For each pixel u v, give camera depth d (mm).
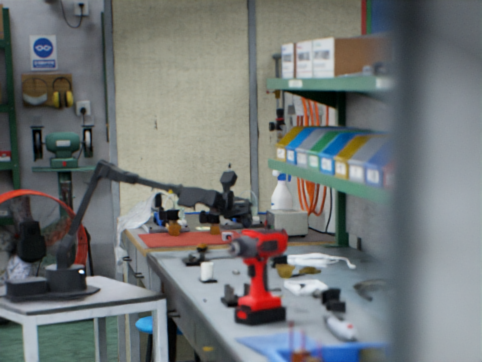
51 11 7615
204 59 5131
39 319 3574
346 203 4088
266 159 5284
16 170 7351
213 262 3787
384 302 504
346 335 2583
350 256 3891
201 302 3102
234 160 5254
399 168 479
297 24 5185
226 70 5162
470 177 423
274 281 3412
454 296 446
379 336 514
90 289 3855
